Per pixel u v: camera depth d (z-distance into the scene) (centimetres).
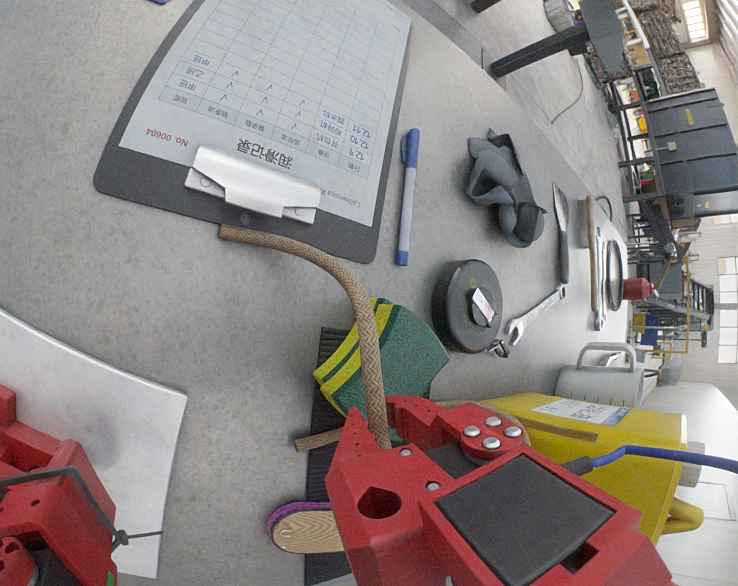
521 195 44.4
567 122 320.4
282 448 21.0
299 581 19.7
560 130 297.8
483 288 33.1
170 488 14.9
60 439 9.9
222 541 16.4
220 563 15.8
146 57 14.4
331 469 9.4
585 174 345.0
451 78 36.6
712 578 85.9
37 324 10.4
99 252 13.6
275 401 21.1
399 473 8.4
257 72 20.1
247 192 19.0
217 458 17.6
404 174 30.4
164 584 12.2
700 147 397.8
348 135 25.8
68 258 12.1
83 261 12.9
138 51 13.9
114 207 14.2
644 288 88.4
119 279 14.5
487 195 36.1
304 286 23.3
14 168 8.9
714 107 368.2
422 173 32.1
